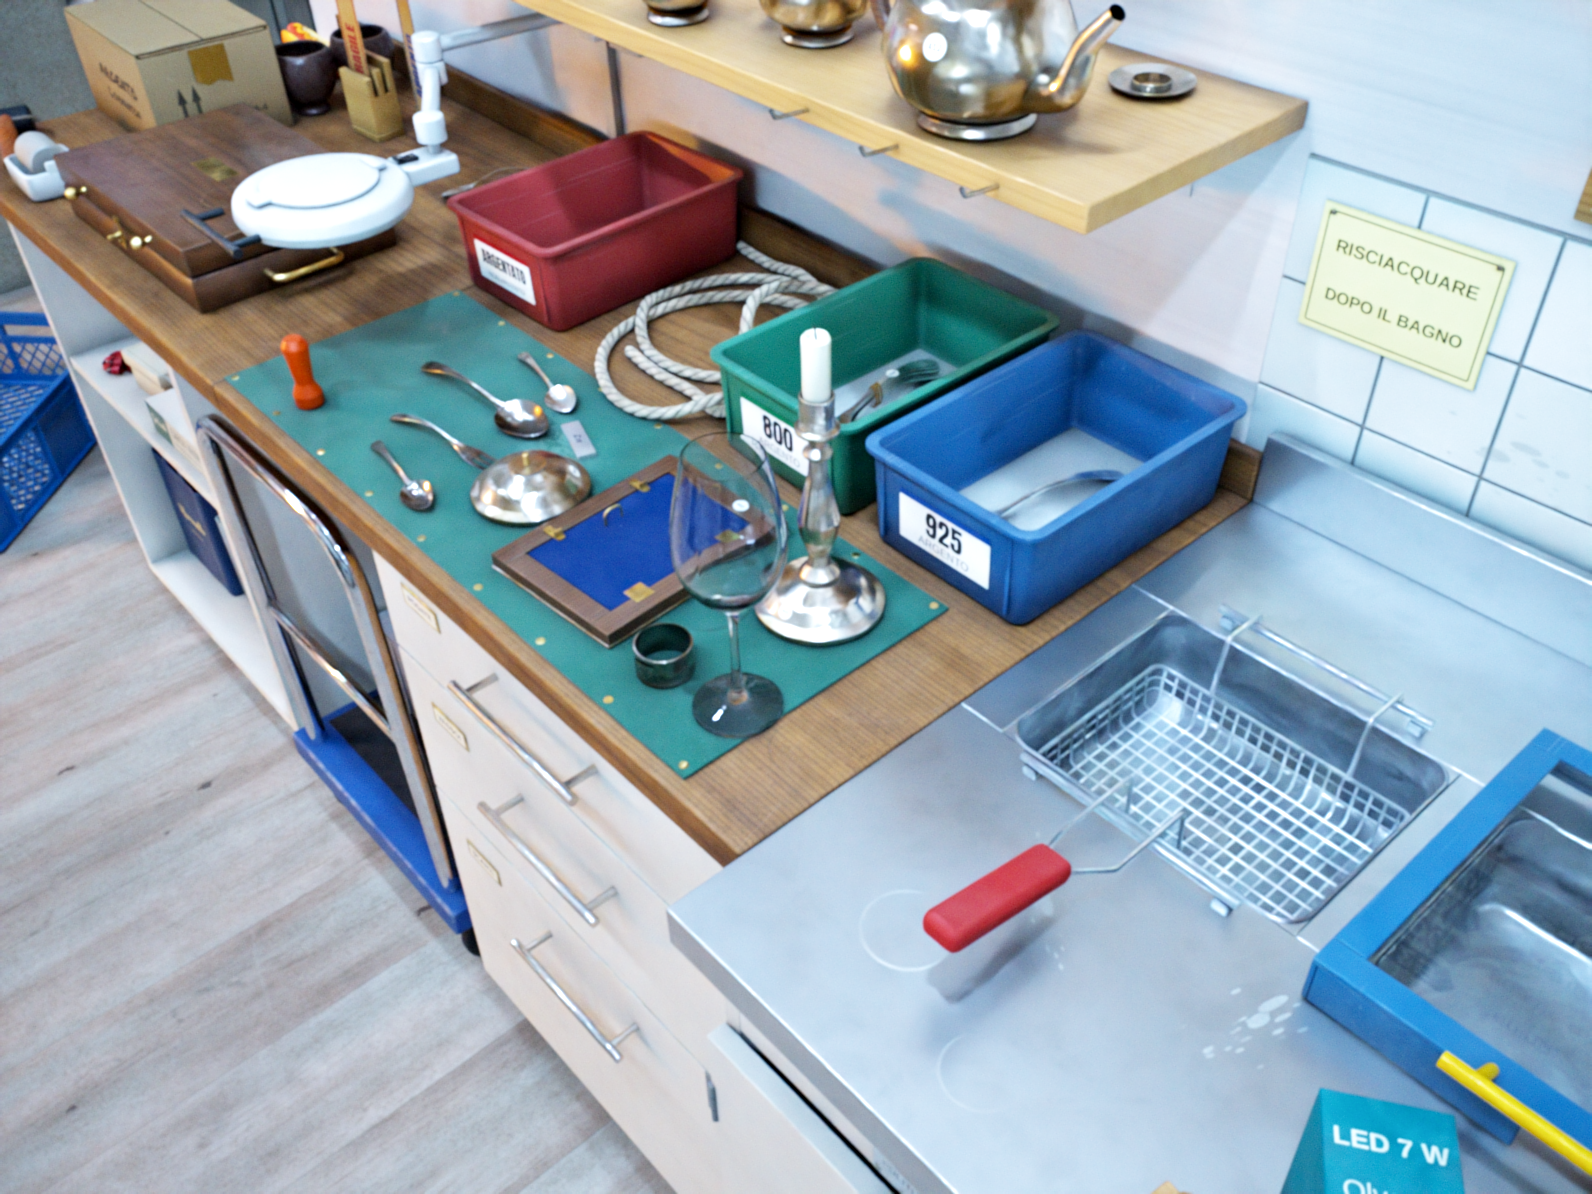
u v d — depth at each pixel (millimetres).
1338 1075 825
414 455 1337
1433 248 1046
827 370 1008
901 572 1191
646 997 1327
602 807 1186
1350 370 1146
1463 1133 797
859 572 1148
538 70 1887
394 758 1978
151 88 1835
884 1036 850
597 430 1364
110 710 2310
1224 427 1174
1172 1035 847
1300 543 1209
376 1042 1825
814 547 1101
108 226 1676
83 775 2200
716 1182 1420
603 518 1228
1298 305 1156
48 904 2009
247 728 2270
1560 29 929
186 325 1545
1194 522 1235
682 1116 1409
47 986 1904
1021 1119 807
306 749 2002
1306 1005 861
